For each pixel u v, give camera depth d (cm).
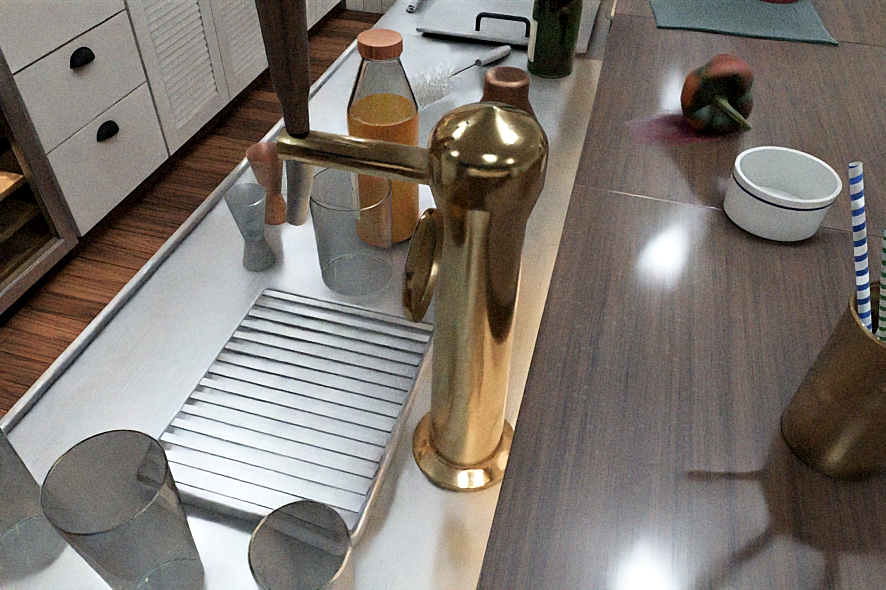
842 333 37.4
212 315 76.0
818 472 41.6
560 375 47.0
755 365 48.0
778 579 36.6
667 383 46.7
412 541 56.8
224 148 272.8
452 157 39.4
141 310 76.3
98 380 68.8
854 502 40.2
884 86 81.8
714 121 70.6
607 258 56.5
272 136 103.4
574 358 48.2
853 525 39.1
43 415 65.4
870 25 96.3
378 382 66.3
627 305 52.4
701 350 49.0
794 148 70.4
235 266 82.2
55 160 195.7
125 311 76.2
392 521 58.1
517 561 37.1
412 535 57.2
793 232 57.6
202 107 262.0
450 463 60.5
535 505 39.6
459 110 41.3
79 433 64.0
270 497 59.1
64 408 66.1
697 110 70.5
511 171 39.1
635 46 88.9
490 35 131.1
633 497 40.1
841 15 98.9
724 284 54.4
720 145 70.5
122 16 210.2
